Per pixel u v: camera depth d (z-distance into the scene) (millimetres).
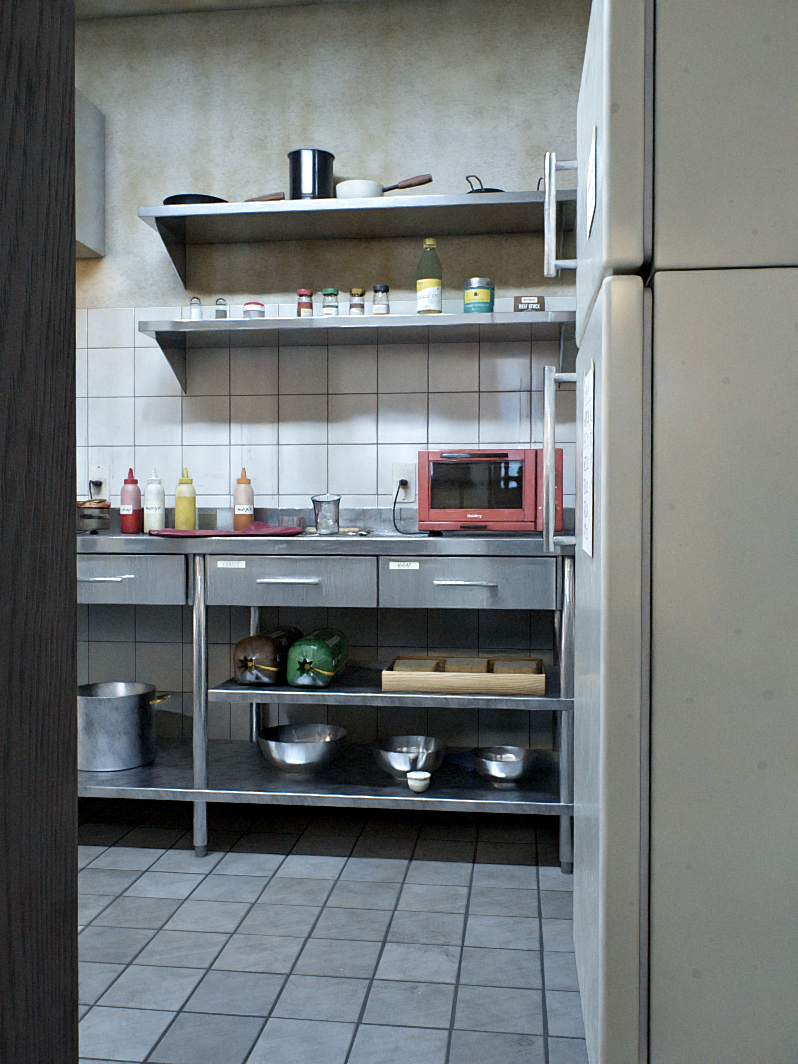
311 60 2906
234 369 2946
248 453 2945
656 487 1208
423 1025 1605
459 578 2285
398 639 2897
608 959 1224
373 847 2469
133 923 2005
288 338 2791
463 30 2849
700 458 1200
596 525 1297
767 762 1196
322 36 2900
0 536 256
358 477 2904
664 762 1211
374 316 2610
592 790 1351
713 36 1190
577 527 1727
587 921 1439
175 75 2958
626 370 1209
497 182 2844
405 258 2880
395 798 2326
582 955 1549
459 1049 1530
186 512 2823
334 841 2517
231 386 2948
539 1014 1641
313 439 2919
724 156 1191
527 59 2827
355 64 2890
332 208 2620
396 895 2156
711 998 1209
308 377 2918
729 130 1190
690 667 1205
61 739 290
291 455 2928
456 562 2285
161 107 2965
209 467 2960
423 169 2870
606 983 1225
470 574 2282
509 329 2653
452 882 2234
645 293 1219
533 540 2251
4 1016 259
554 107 2820
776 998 1199
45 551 280
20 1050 267
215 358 2952
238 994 1707
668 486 1205
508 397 2846
